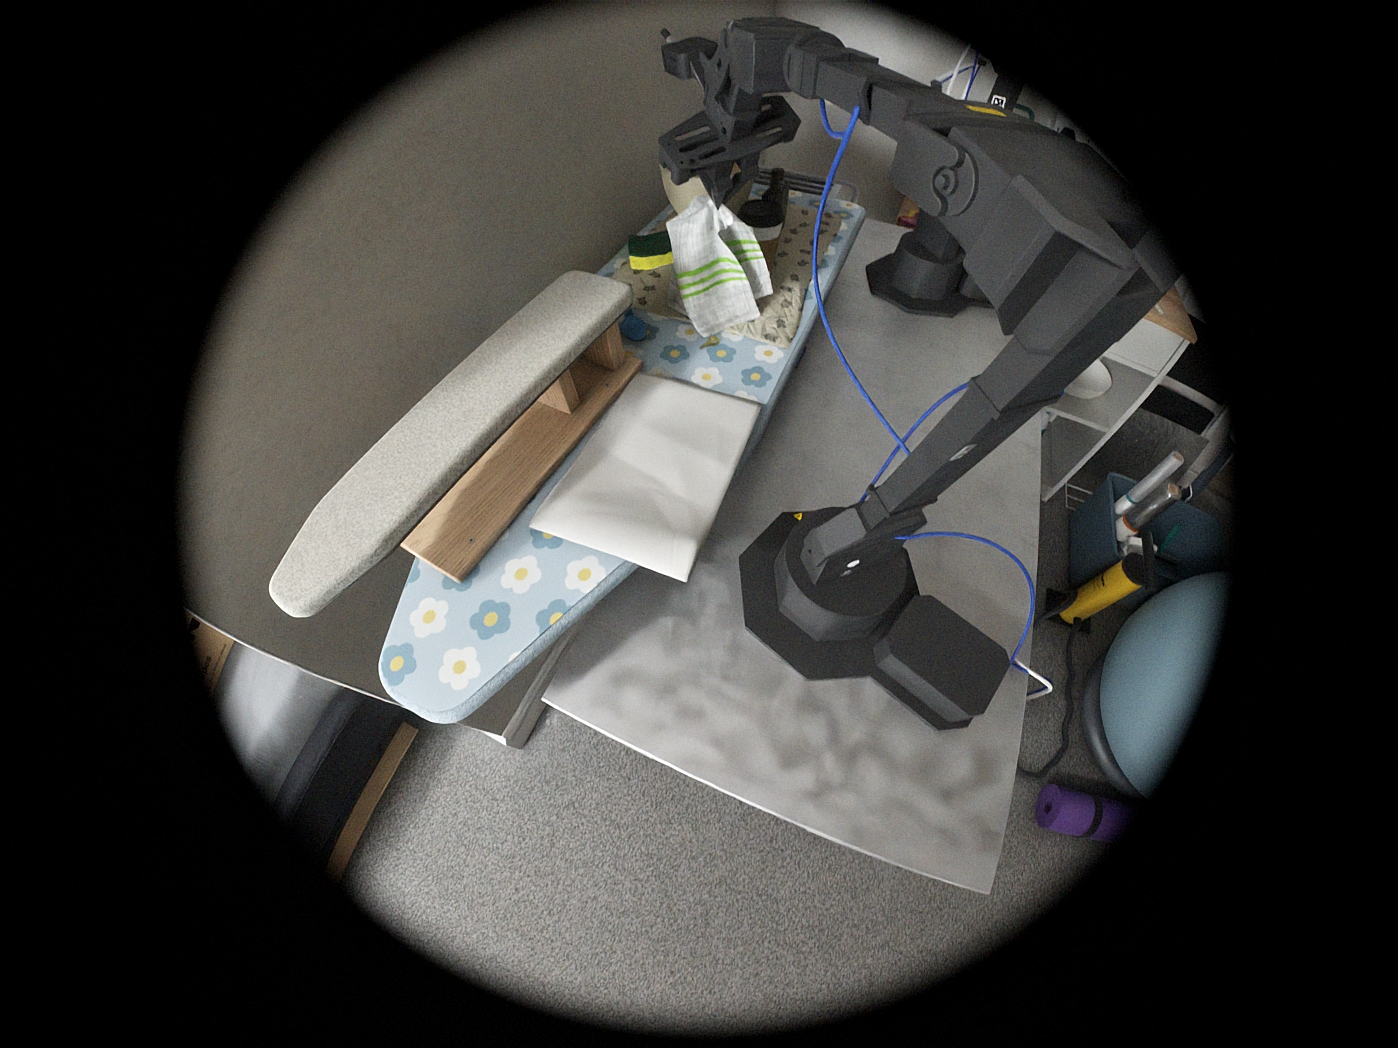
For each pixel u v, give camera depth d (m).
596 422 0.542
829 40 0.254
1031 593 0.407
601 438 0.525
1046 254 0.141
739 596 0.529
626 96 0.672
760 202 0.623
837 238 0.772
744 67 0.276
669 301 0.654
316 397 0.418
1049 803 0.994
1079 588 1.227
